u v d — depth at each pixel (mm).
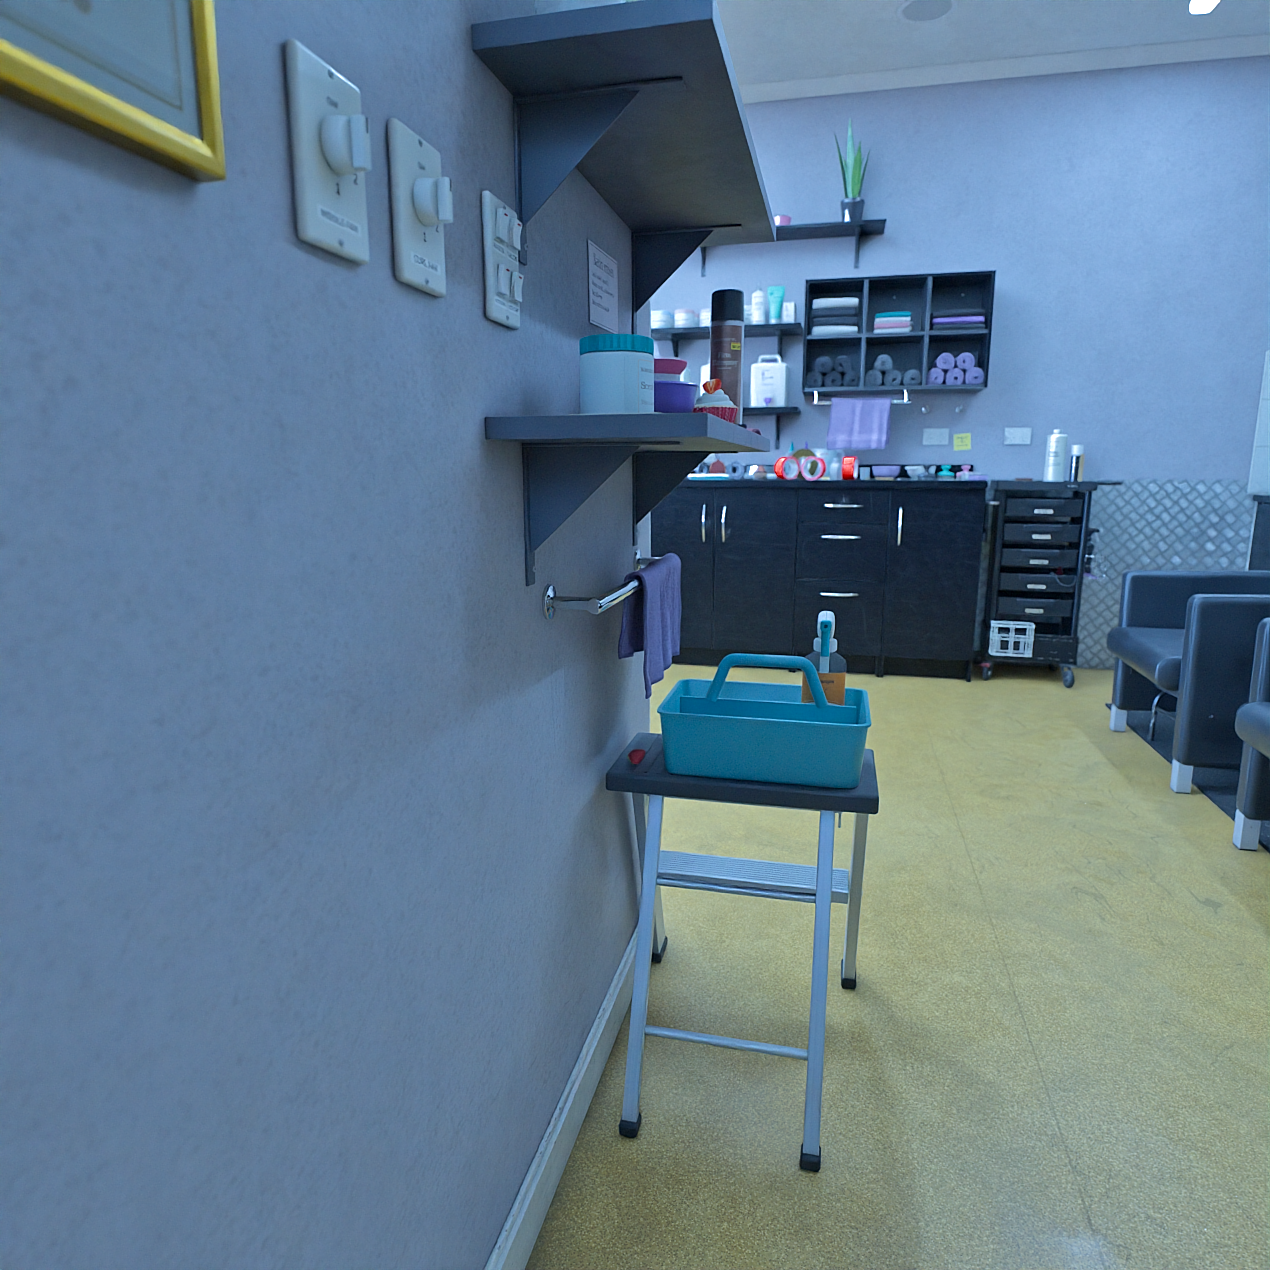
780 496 3731
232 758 481
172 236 419
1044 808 2330
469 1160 844
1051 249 3659
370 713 625
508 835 912
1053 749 2819
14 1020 354
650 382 930
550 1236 1028
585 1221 1049
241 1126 500
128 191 392
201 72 410
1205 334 3582
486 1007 871
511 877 926
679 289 4072
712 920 1759
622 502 1331
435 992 752
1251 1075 1292
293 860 541
